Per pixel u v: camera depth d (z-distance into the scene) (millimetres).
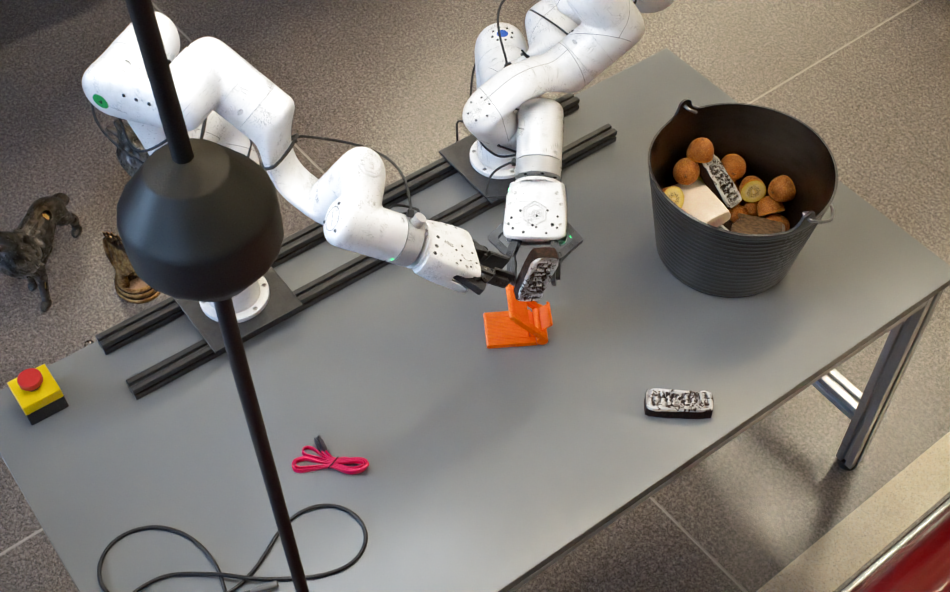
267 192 627
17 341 3046
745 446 2847
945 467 2810
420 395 2086
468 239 1842
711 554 2672
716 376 2110
